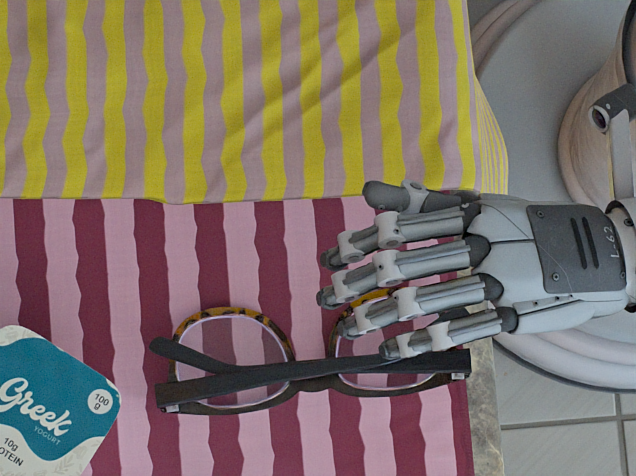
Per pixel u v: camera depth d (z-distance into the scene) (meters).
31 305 0.832
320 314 0.831
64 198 0.838
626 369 1.652
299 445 0.822
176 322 0.830
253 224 0.837
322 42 0.848
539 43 1.635
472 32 1.705
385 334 0.830
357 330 0.680
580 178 1.570
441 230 0.675
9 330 0.775
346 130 0.841
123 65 0.845
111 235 0.836
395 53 0.847
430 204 0.686
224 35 0.848
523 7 1.667
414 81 0.845
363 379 0.826
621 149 0.734
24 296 0.832
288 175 0.838
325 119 0.842
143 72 0.845
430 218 0.673
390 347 0.678
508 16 1.667
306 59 0.846
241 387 0.803
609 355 1.622
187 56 0.846
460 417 0.824
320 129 0.842
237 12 0.850
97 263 0.834
